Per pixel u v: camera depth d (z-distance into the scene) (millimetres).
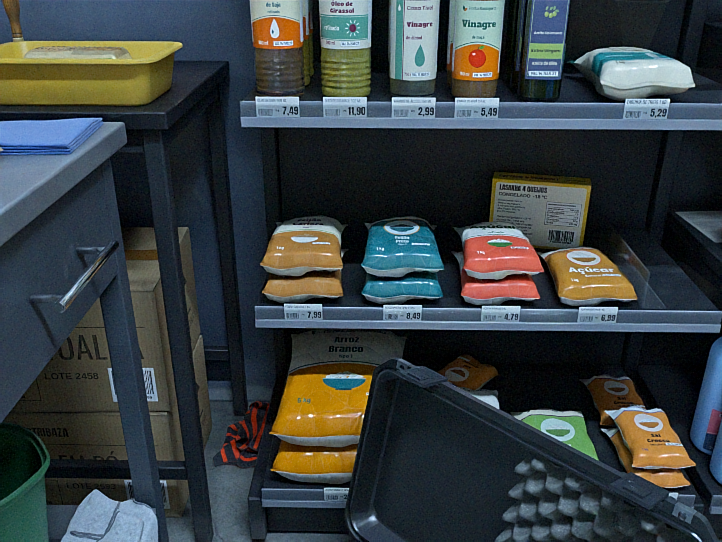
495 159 1501
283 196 1545
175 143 1539
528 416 1448
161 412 1353
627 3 1365
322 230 1269
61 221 817
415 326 1226
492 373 1614
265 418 1685
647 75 1053
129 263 1342
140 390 1099
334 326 1229
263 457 1450
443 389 1059
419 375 1063
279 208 1536
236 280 1622
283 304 1235
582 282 1215
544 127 1075
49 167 772
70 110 1025
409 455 1177
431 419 1140
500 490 1058
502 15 1037
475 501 1091
